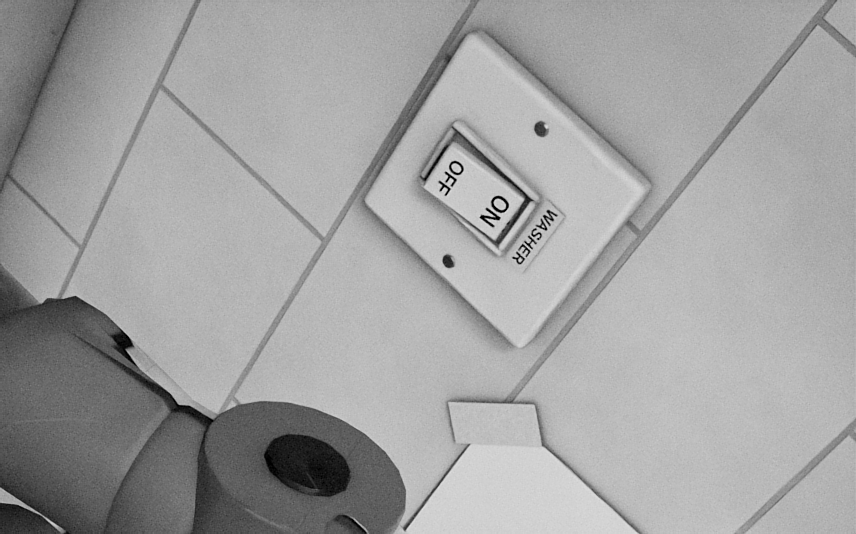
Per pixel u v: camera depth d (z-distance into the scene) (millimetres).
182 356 709
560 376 596
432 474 655
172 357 713
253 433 117
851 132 489
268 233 648
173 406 118
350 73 589
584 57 531
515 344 588
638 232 549
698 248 539
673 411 574
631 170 534
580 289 573
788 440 551
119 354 120
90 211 702
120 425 116
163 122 654
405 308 624
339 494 115
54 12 640
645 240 549
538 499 625
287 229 641
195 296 688
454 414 630
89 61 662
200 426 116
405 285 619
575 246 554
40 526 138
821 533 560
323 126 608
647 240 549
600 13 520
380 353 642
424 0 557
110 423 116
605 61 527
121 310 719
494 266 578
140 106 657
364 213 615
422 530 669
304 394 676
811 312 525
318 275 642
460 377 624
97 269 716
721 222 529
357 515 114
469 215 565
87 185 696
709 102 512
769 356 541
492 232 565
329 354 658
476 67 545
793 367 538
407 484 665
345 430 122
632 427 587
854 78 481
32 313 121
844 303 516
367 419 662
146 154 667
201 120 642
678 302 552
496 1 541
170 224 677
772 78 496
